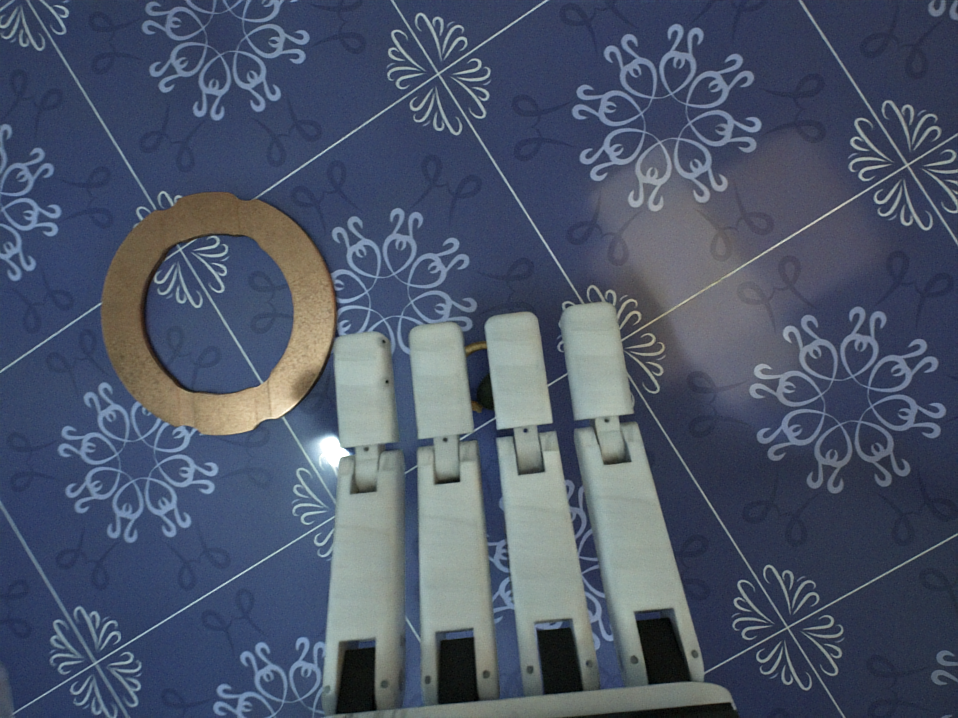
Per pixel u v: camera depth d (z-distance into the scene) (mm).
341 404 122
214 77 200
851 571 187
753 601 189
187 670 207
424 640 98
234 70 200
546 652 96
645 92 188
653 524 105
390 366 128
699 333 189
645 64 188
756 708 190
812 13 183
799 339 186
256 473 203
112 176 204
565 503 109
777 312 186
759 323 187
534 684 92
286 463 202
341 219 198
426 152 195
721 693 83
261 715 205
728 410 189
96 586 209
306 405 200
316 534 201
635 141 189
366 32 195
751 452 188
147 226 200
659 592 98
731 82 186
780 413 187
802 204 185
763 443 188
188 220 199
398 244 196
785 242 186
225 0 199
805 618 188
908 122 182
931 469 184
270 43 198
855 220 184
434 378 121
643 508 106
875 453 185
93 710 210
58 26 205
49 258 207
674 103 187
